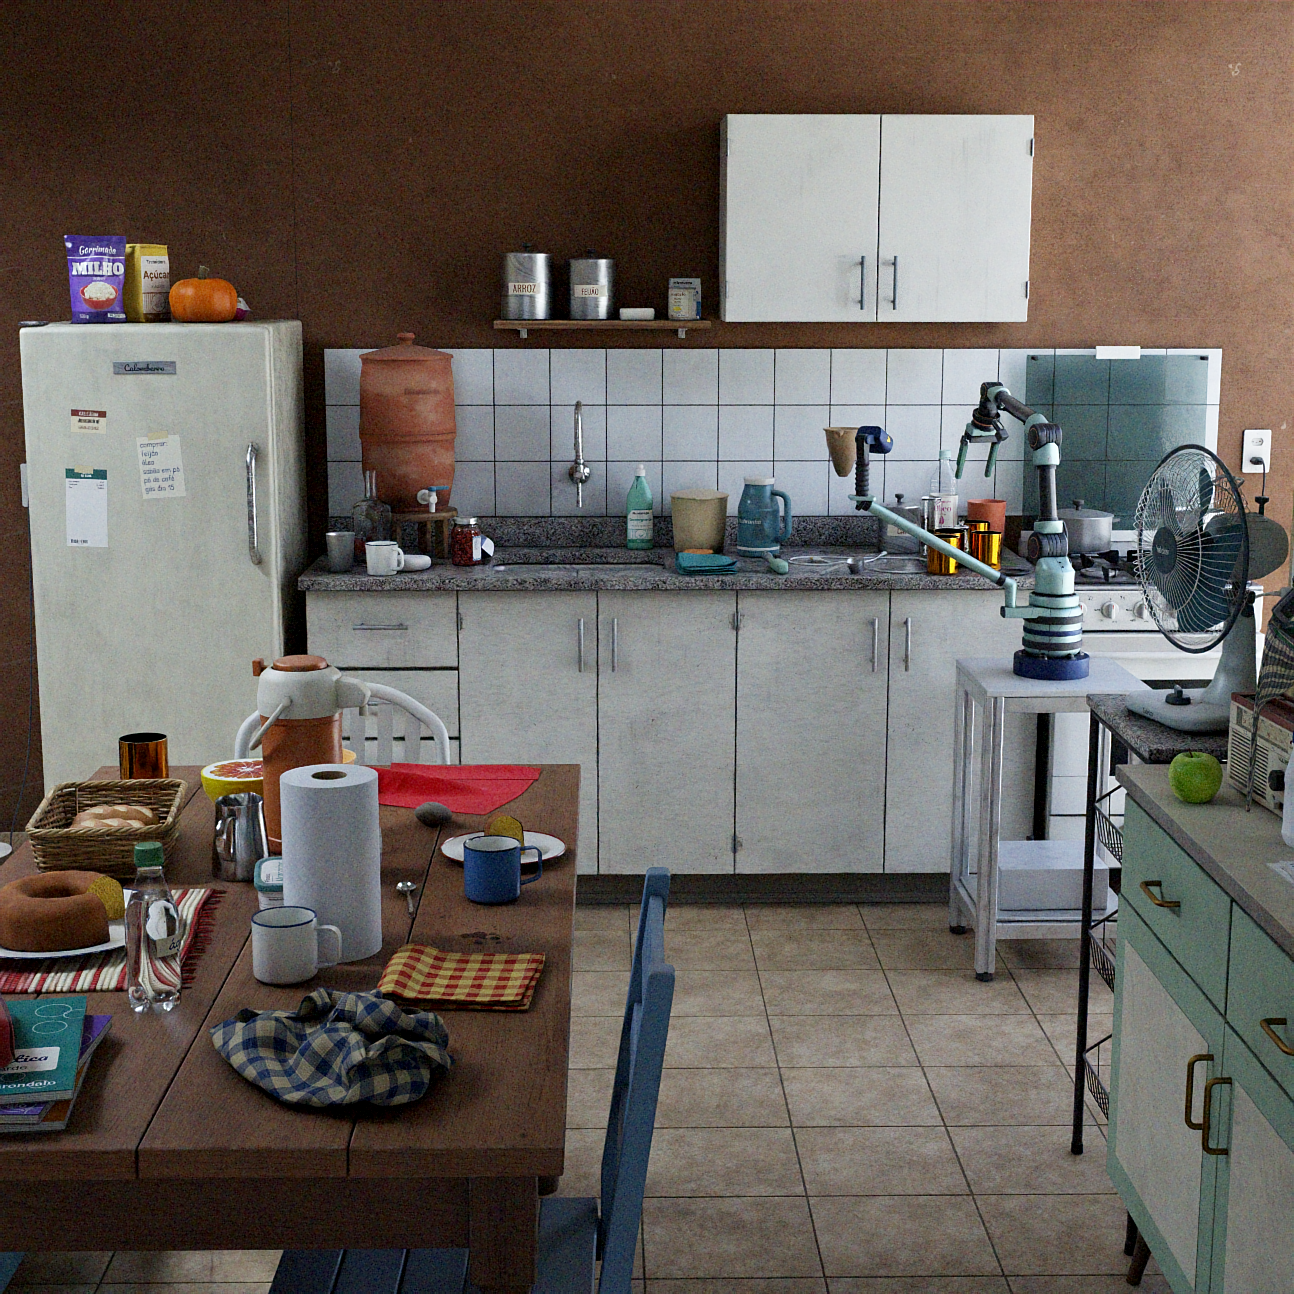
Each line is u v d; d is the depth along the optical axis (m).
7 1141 2.055
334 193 5.448
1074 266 5.520
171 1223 2.133
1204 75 5.434
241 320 5.343
